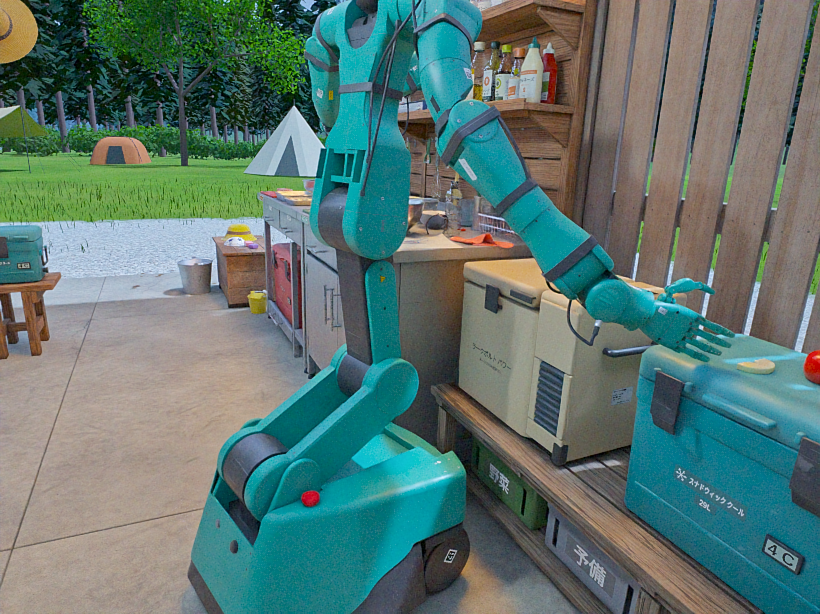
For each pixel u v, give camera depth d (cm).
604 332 125.2
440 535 133.6
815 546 80.8
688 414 99.1
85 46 4229.9
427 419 186.2
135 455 202.1
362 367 135.5
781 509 85.2
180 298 412.1
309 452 122.3
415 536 128.2
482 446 173.1
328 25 125.1
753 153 128.0
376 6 114.2
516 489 158.5
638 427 111.2
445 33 93.5
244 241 401.4
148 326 346.2
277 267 342.6
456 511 134.4
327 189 126.4
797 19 116.0
